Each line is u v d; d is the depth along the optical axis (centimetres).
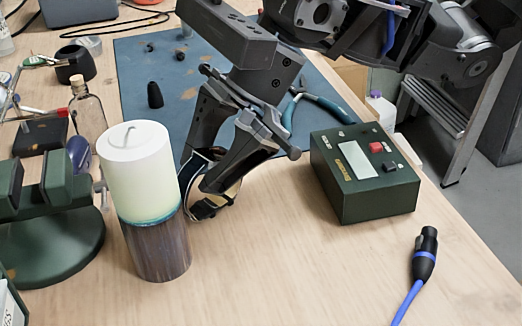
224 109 49.1
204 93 50.5
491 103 165.6
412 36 48.8
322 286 44.2
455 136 174.3
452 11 54.5
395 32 47.9
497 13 52.7
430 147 206.6
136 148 37.5
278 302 43.2
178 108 69.6
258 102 44.9
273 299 43.5
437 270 44.7
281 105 68.2
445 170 194.4
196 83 75.0
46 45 91.6
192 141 50.4
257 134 43.9
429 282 43.7
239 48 36.8
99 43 85.3
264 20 46.8
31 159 62.9
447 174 183.1
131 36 91.1
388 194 47.9
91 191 47.3
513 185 184.8
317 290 43.9
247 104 45.1
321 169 53.1
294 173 57.0
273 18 45.3
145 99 72.3
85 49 77.7
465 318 40.6
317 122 64.3
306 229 49.9
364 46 47.1
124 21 98.1
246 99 45.8
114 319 43.0
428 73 51.2
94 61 79.5
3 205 43.3
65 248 47.4
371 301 42.6
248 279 45.4
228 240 49.4
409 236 48.1
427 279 42.6
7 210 43.8
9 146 65.7
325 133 54.7
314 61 78.5
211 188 49.1
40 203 45.8
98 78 79.4
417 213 50.5
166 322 42.4
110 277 46.8
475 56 51.4
